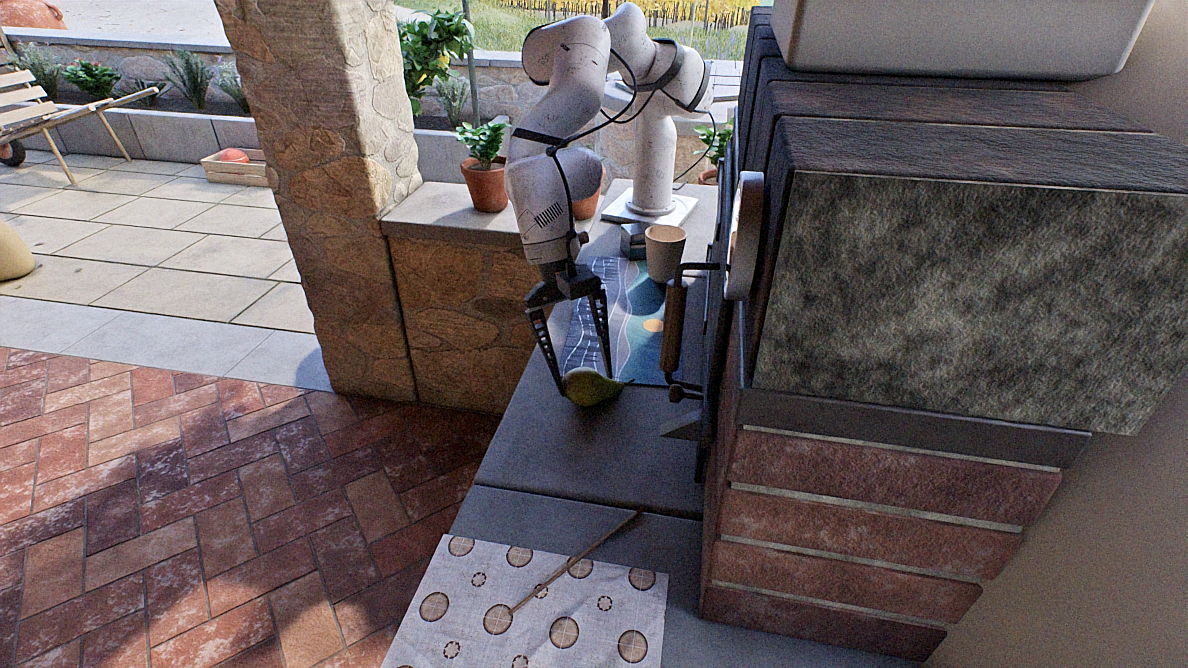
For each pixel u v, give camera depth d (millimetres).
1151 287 350
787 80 554
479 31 10249
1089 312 365
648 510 733
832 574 532
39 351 2646
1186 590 408
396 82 1951
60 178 4394
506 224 1901
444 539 691
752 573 553
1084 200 332
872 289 384
